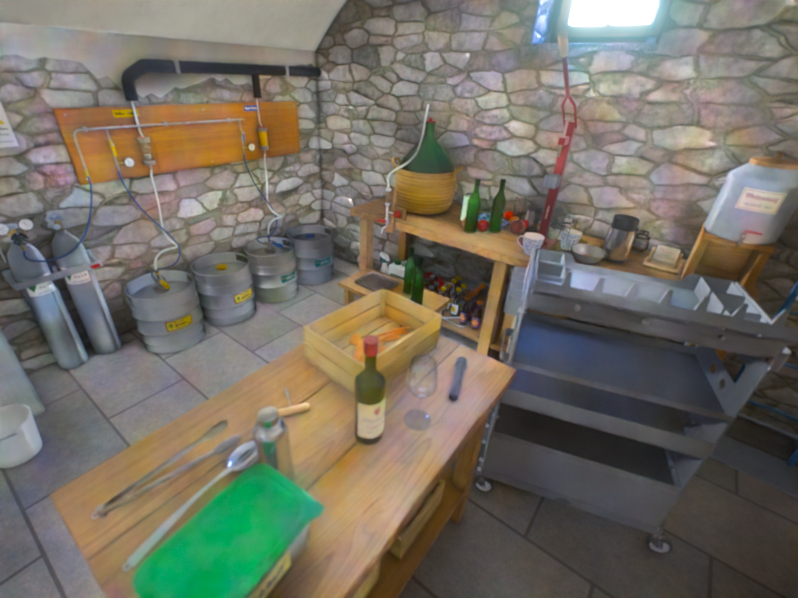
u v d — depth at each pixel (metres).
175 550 0.624
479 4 2.169
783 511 1.681
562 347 1.444
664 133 1.885
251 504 0.695
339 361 1.089
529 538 1.538
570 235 2.000
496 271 2.099
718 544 1.548
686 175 1.893
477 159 2.515
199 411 1.031
